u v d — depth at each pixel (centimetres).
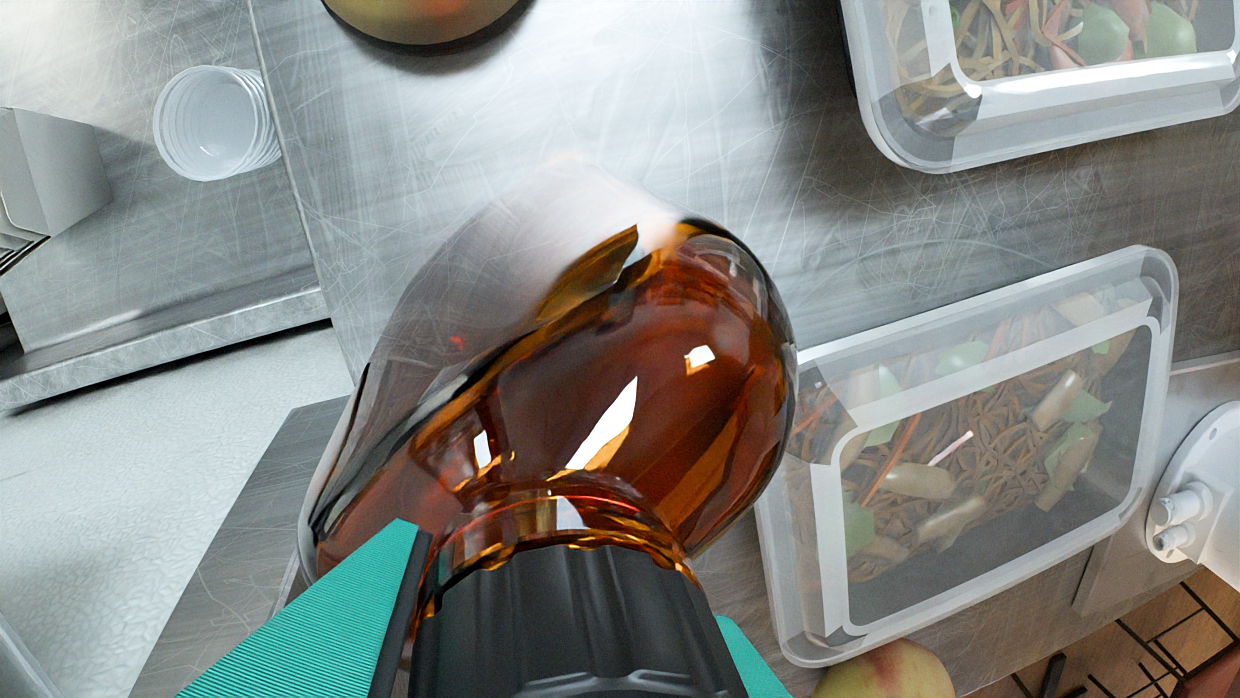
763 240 25.9
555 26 21.7
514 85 22.2
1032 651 40.5
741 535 31.0
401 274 23.9
